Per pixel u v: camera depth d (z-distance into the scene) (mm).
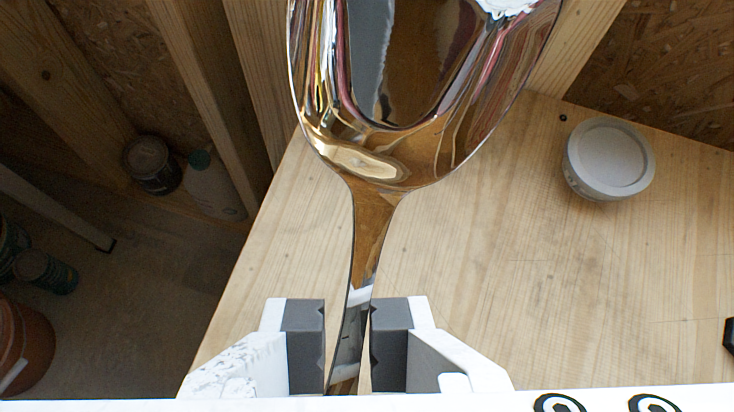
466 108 123
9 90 1315
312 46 112
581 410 79
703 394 83
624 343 398
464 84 122
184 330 1221
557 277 416
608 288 414
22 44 855
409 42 117
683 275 421
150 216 1324
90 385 1165
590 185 414
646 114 665
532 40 112
